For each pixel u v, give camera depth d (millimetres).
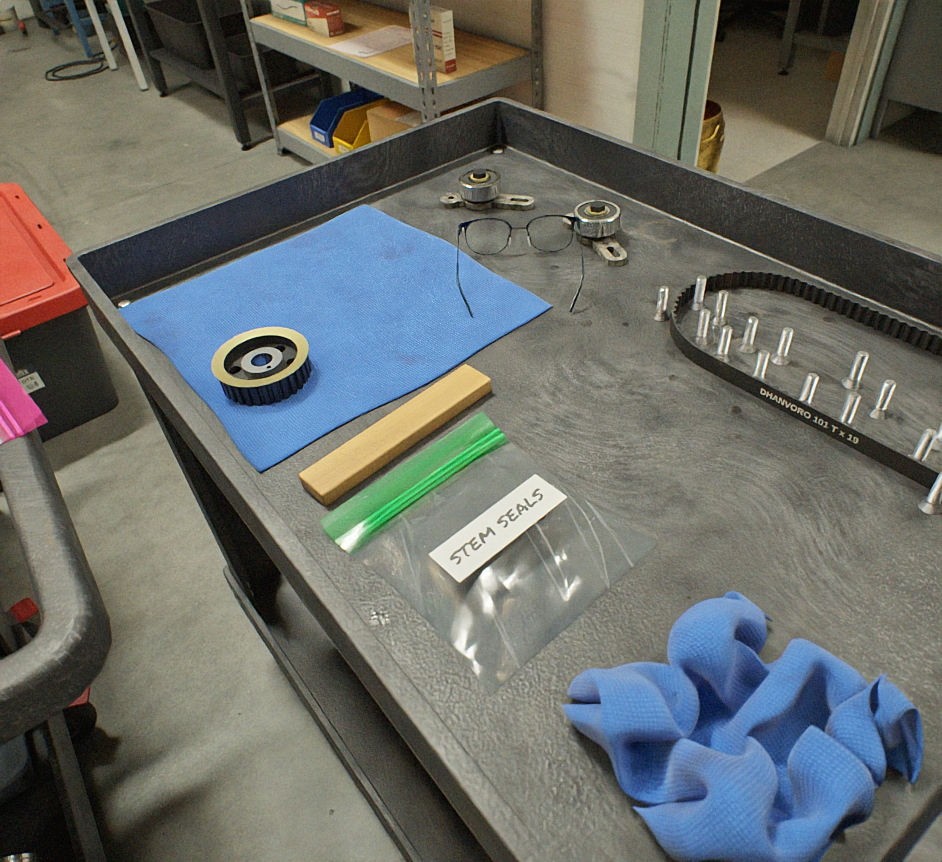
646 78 1979
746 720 435
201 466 1097
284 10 2702
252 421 708
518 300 822
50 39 4824
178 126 3479
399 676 435
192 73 3337
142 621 1476
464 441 669
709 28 1948
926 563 538
